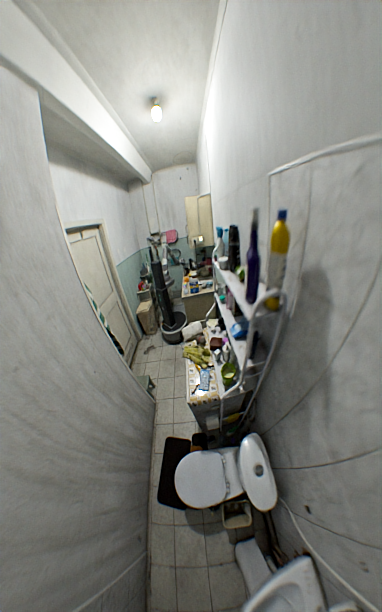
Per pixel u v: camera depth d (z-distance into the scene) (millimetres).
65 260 449
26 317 216
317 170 155
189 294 1692
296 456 287
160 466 864
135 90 387
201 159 1452
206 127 860
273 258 322
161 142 1171
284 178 266
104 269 1505
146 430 1031
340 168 103
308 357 291
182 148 1441
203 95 575
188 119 864
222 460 677
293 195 255
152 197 2275
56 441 220
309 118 113
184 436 1113
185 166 2059
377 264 84
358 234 110
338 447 135
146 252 2845
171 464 880
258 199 453
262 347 580
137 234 2597
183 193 2351
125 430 732
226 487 533
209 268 1875
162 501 610
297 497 218
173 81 409
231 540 356
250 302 431
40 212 250
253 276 383
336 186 126
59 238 393
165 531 420
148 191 2192
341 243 152
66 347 422
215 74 343
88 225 1046
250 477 382
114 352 870
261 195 423
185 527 457
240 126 379
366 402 96
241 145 435
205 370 824
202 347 972
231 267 662
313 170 165
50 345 325
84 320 591
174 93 518
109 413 631
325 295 219
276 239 290
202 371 819
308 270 269
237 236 578
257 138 314
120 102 425
